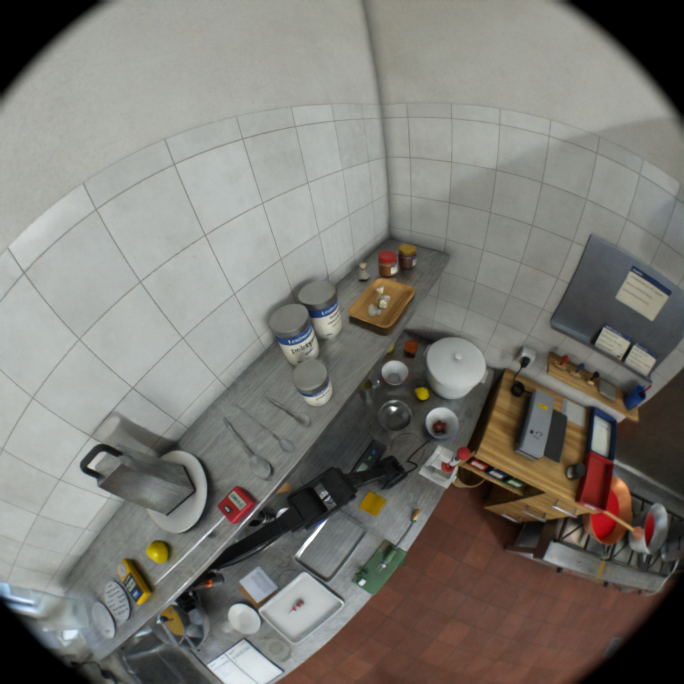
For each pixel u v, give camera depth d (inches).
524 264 26.05
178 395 18.70
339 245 28.73
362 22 11.80
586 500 20.31
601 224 14.72
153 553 11.53
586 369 26.79
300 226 22.55
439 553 46.55
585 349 25.38
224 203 15.41
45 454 8.60
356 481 19.34
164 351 16.32
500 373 41.95
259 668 13.68
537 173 17.05
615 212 12.41
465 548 45.55
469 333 41.31
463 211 27.21
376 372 47.09
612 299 18.14
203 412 21.75
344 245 29.52
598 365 24.58
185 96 8.58
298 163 18.60
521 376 38.02
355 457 34.38
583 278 20.29
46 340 8.21
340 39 12.40
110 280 11.05
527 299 28.94
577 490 22.14
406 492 31.97
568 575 27.60
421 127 21.78
